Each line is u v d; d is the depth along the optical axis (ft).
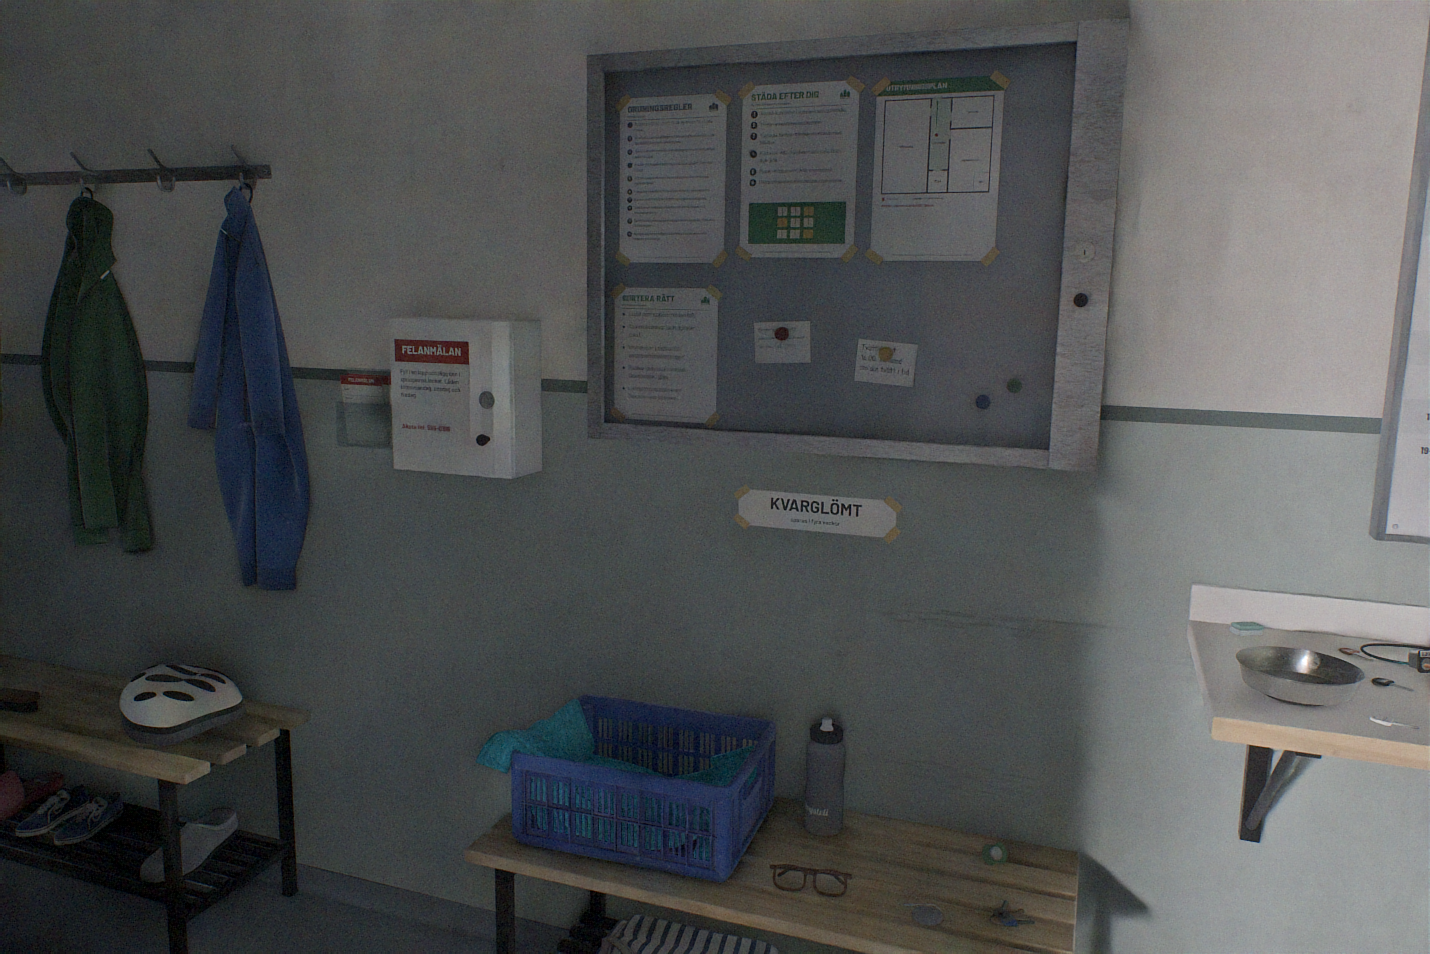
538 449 6.952
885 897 5.596
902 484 6.190
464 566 7.344
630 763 6.820
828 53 5.802
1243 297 5.433
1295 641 5.365
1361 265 5.233
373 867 8.031
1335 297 5.291
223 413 7.429
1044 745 6.122
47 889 8.230
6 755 9.321
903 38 5.654
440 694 7.576
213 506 8.065
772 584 6.565
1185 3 5.333
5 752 9.320
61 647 8.876
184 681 7.433
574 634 7.115
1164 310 5.571
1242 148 5.338
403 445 6.898
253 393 7.274
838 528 6.361
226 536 8.063
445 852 7.768
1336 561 5.459
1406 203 5.130
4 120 8.240
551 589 7.126
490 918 7.701
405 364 6.796
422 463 6.867
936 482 6.119
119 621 8.594
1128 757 5.966
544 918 7.543
